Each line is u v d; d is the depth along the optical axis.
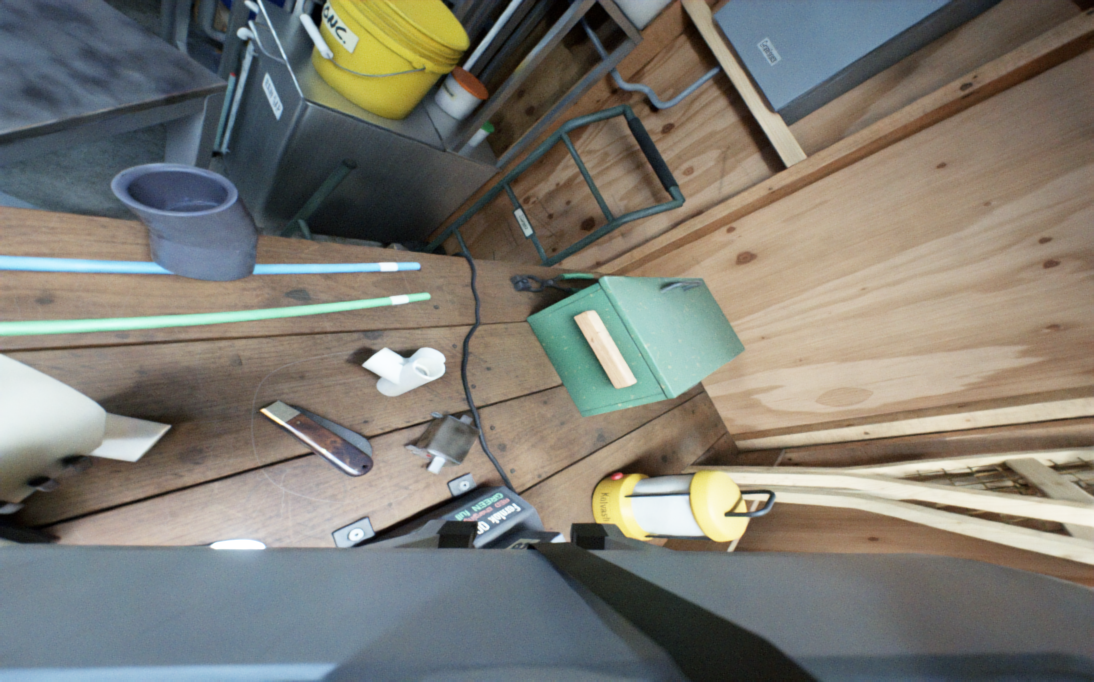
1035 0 0.623
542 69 1.199
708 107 0.940
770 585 0.063
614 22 1.037
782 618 0.053
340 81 0.829
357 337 0.385
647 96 1.022
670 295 0.622
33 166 0.910
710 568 0.069
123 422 0.215
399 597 0.054
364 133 0.910
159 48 0.451
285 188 1.013
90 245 0.276
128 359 0.263
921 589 0.065
